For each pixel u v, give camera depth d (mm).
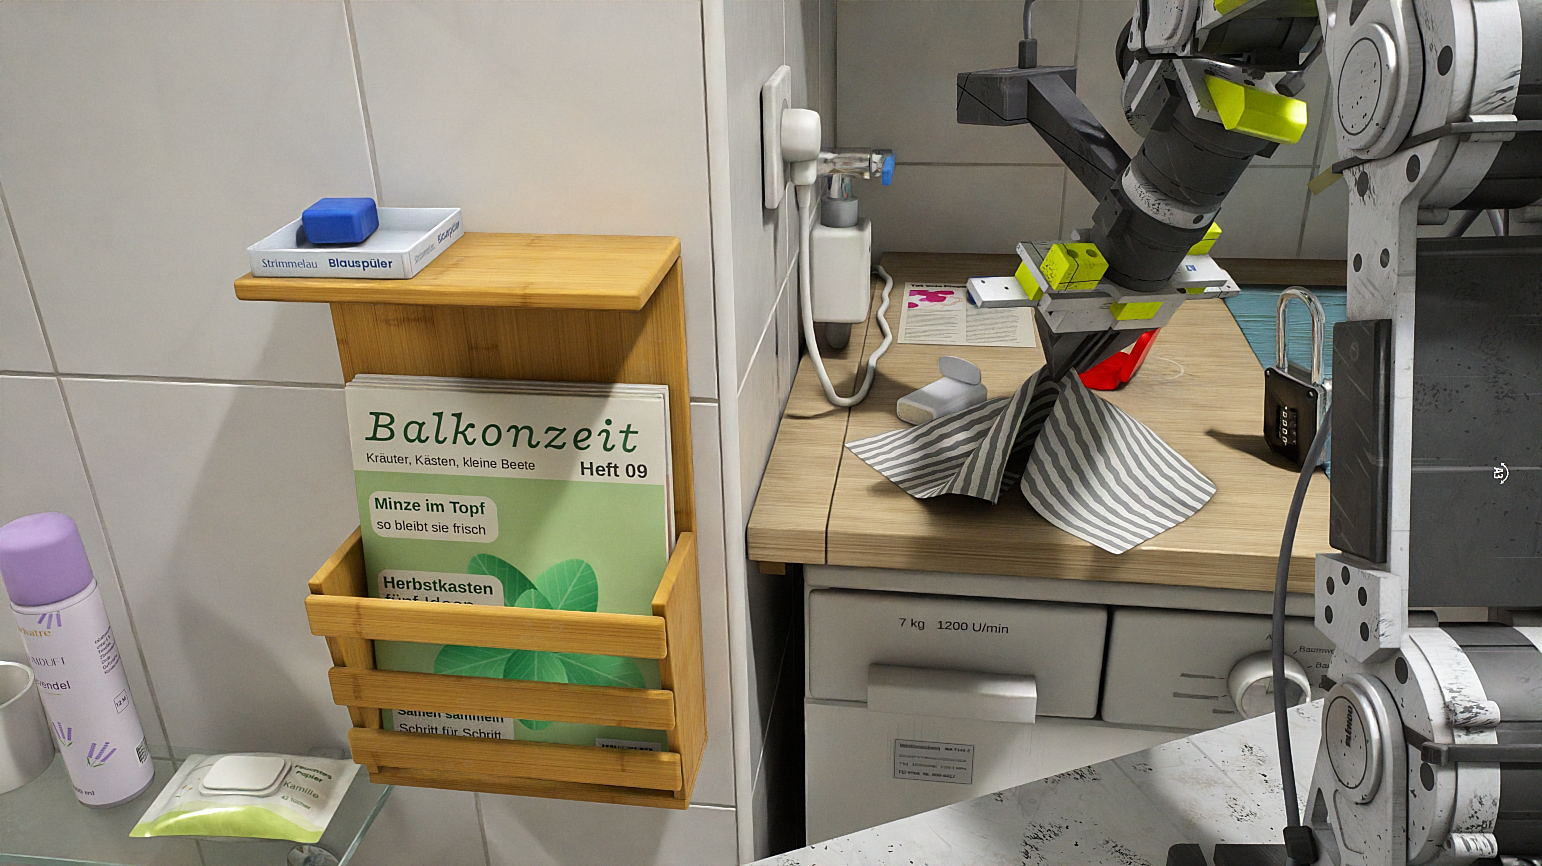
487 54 688
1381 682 422
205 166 744
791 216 1000
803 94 1045
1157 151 686
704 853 931
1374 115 404
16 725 901
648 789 819
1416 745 399
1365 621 420
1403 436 413
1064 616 853
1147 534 793
